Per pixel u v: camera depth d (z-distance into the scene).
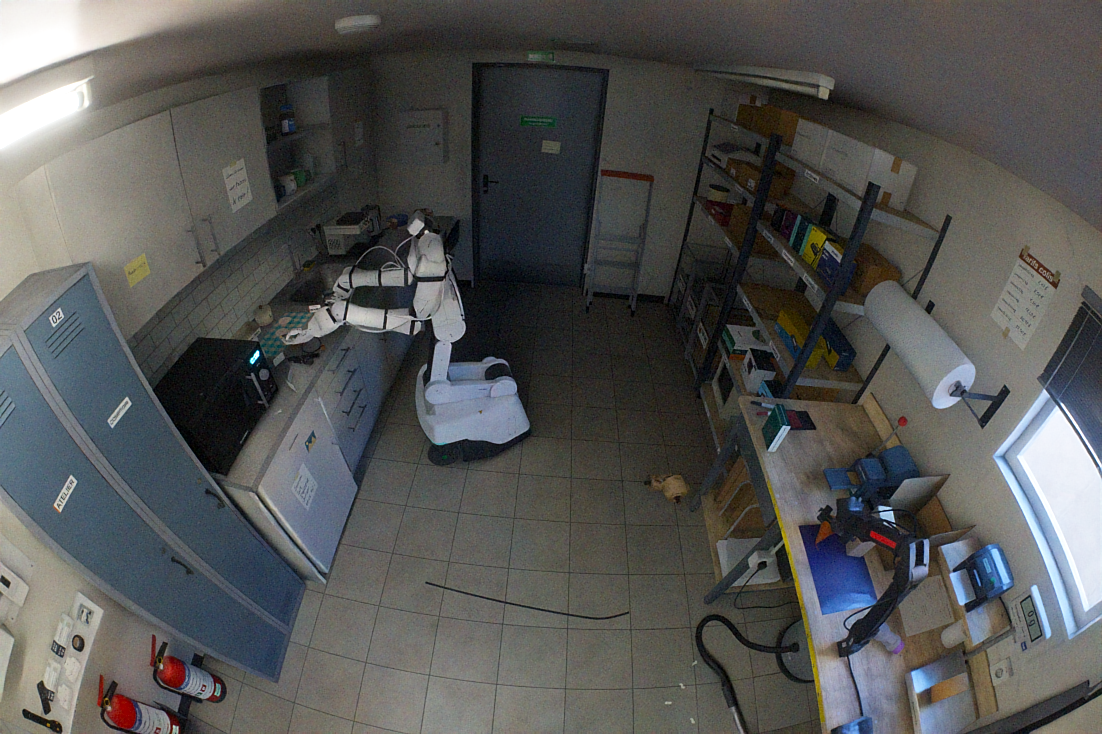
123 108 0.786
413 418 2.717
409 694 1.462
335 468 1.938
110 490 0.692
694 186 3.247
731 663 1.619
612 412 2.877
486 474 2.431
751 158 2.596
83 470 0.603
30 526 0.401
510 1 0.641
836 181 1.442
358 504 2.191
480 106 3.028
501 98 2.981
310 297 2.338
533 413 2.826
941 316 1.255
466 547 2.068
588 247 3.699
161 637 1.106
